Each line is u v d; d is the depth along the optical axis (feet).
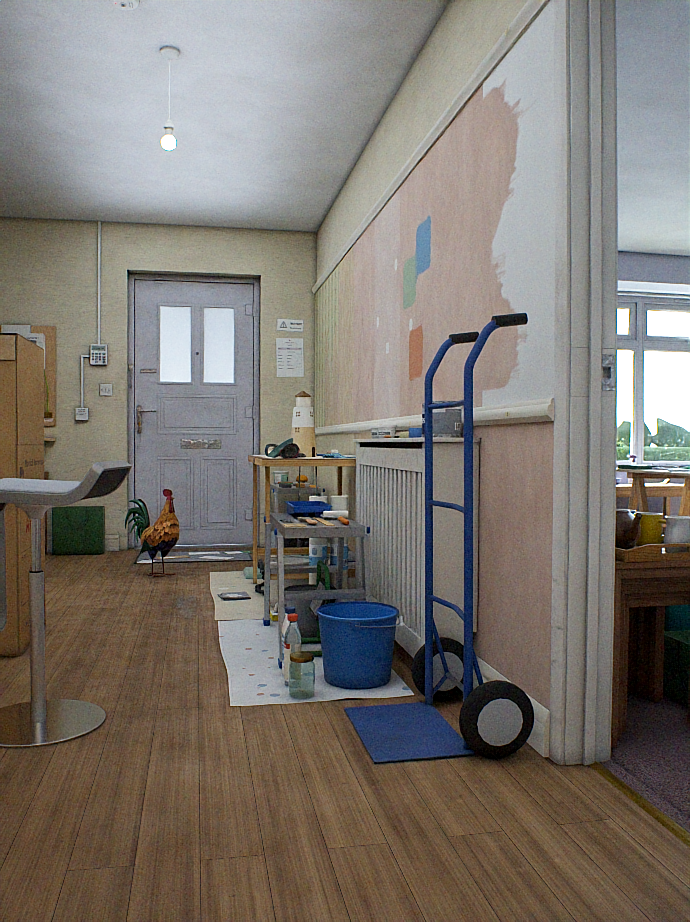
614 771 6.159
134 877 4.606
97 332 18.580
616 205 6.276
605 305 6.255
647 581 6.814
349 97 11.814
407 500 8.893
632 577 6.641
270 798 5.694
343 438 15.736
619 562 6.595
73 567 16.223
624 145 13.598
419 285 10.333
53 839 5.037
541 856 4.871
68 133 13.157
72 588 13.885
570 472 6.230
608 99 6.222
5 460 9.358
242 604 12.606
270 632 10.738
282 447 11.783
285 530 9.162
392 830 5.220
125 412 18.751
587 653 6.256
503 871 4.699
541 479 6.664
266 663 9.225
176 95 11.731
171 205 17.296
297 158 14.414
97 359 18.504
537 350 6.738
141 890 4.469
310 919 4.209
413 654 8.603
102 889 4.469
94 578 14.933
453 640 7.882
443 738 6.821
